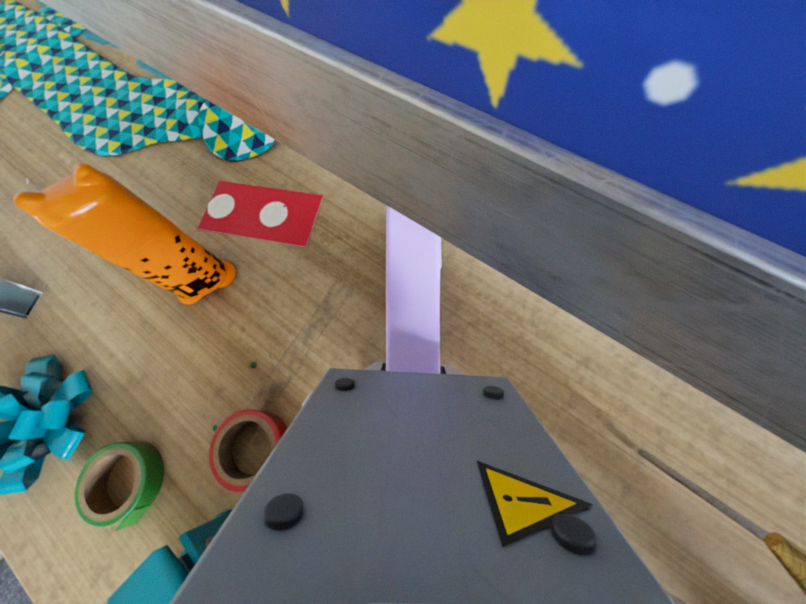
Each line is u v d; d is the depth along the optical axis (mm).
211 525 171
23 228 279
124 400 222
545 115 71
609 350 204
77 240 158
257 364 222
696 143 58
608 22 53
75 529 198
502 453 73
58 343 240
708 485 177
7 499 207
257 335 228
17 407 206
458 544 50
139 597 139
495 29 64
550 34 59
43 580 190
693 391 192
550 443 77
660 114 58
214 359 225
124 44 90
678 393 193
